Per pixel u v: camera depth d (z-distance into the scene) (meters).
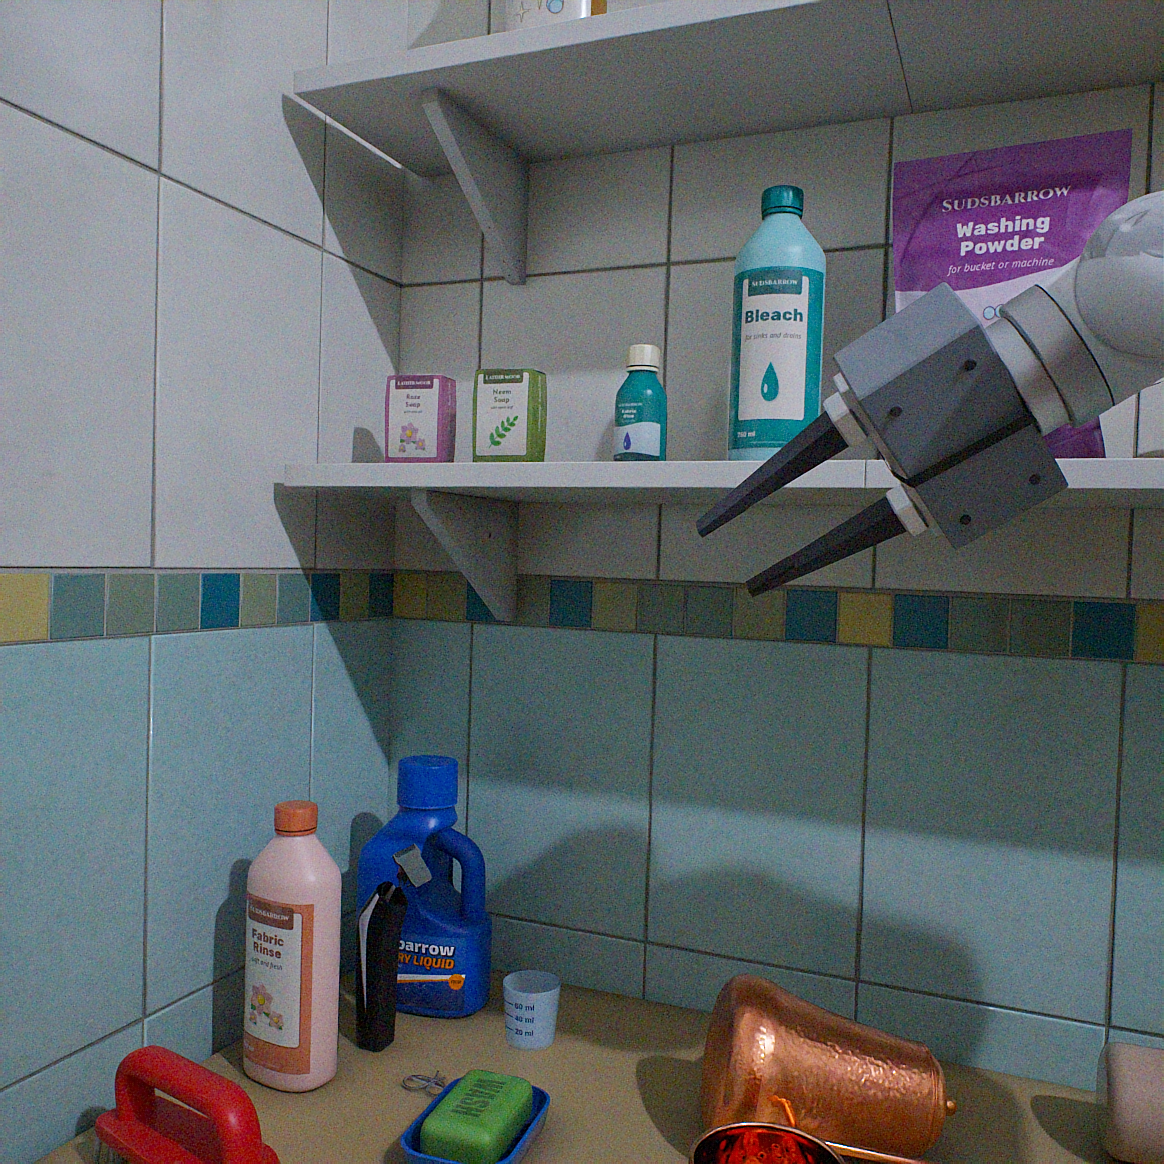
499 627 1.071
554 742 1.049
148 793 0.815
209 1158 0.664
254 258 0.898
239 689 0.903
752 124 0.937
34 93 0.695
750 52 0.805
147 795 0.814
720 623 0.981
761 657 0.966
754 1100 0.702
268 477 0.926
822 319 0.838
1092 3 0.721
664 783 1.005
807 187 0.943
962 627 0.898
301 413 0.965
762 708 0.967
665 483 0.779
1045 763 0.874
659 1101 0.821
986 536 0.889
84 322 0.739
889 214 0.917
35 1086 0.728
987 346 0.522
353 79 0.880
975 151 0.806
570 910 1.046
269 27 0.903
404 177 1.106
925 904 0.913
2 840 0.696
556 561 1.045
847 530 0.618
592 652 1.032
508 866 1.072
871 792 0.930
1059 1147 0.774
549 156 1.027
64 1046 0.749
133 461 0.785
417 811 0.964
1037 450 0.561
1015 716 0.883
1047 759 0.874
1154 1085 0.733
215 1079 0.669
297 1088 0.812
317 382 0.985
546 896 1.056
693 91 0.875
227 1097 0.653
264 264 0.910
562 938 1.050
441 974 0.949
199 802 0.864
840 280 0.933
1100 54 0.791
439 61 0.848
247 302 0.892
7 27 0.675
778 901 0.964
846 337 0.932
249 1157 0.644
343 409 1.024
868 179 0.922
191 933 0.862
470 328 1.079
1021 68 0.817
